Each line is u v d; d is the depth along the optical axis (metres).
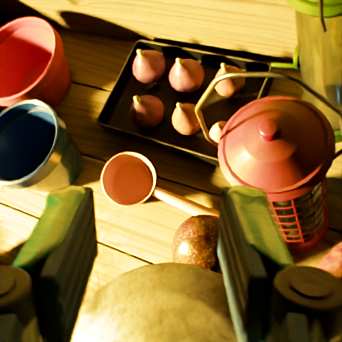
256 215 0.115
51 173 0.578
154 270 0.367
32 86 0.631
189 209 0.548
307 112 0.331
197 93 0.632
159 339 0.327
